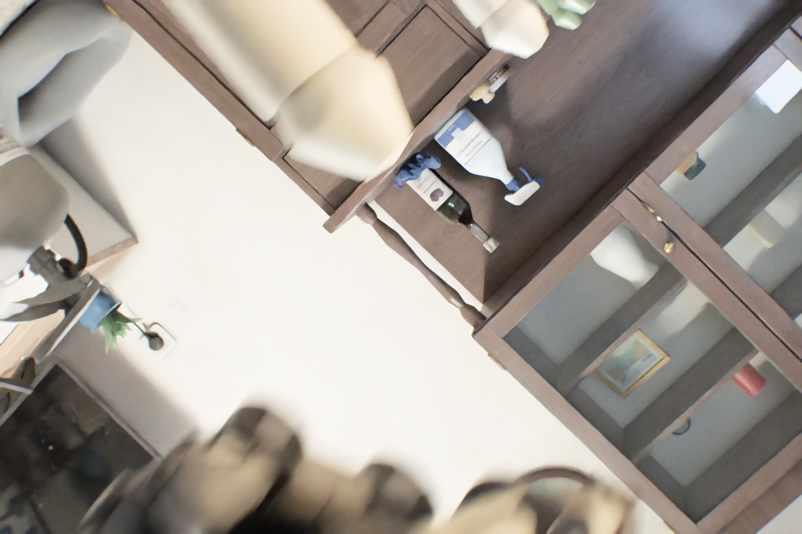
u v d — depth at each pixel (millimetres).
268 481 158
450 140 2841
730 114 2536
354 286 3123
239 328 3196
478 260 3030
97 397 3060
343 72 289
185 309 3211
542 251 2900
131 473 3079
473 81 2485
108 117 3145
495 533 148
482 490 158
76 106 3018
